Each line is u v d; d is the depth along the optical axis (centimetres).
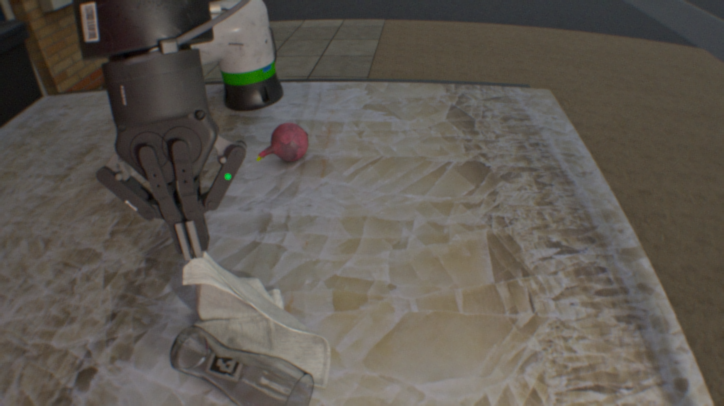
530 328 45.3
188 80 26.4
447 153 74.9
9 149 86.4
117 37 21.8
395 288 51.2
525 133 80.0
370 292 50.8
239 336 45.1
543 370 40.9
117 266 55.0
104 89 112.3
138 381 40.9
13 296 49.9
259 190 68.2
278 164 74.1
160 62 24.4
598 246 54.8
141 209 29.8
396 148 76.8
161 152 28.7
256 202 65.7
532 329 45.1
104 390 39.7
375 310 48.6
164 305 49.6
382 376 41.8
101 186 71.2
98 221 63.1
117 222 62.8
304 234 59.5
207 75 302.9
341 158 74.8
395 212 62.6
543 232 57.7
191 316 48.3
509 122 83.7
